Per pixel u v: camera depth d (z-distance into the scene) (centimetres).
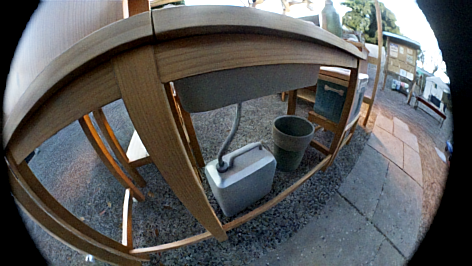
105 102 9.8
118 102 389.1
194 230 49.1
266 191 59.6
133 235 42.4
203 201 22.5
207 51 12.5
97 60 6.7
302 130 72.5
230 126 129.5
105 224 42.9
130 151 70.1
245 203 53.9
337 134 52.8
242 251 39.2
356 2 605.4
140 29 6.7
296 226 44.5
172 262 33.8
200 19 8.3
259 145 51.5
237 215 55.0
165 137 13.9
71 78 6.1
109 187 69.9
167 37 9.5
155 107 12.0
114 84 9.6
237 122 40.2
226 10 8.6
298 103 167.7
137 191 59.3
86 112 8.9
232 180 43.2
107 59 8.2
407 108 110.8
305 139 55.6
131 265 23.5
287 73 21.6
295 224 45.2
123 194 65.8
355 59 30.1
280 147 65.7
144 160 65.8
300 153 63.0
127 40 6.6
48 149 136.8
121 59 8.3
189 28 8.5
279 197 45.6
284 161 68.9
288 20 11.2
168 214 56.7
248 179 45.3
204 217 25.9
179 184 17.9
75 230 10.5
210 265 34.1
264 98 191.4
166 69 11.6
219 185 42.3
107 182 73.0
